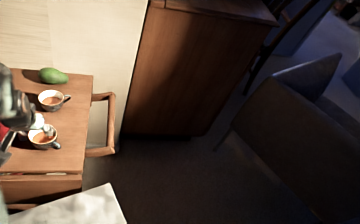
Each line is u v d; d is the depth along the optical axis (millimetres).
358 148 1013
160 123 1495
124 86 1114
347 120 1501
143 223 1306
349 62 3163
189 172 1569
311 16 2463
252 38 1084
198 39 1054
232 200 1516
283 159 1278
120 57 987
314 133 1113
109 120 844
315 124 1100
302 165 1204
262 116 1291
